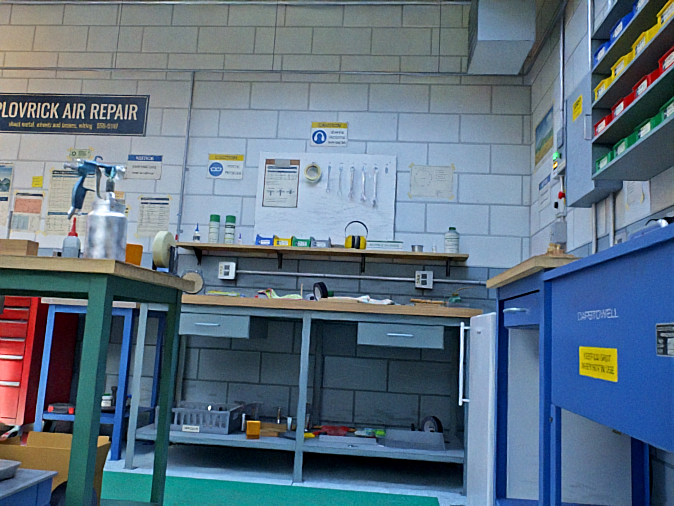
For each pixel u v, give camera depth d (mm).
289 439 2990
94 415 1263
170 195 3820
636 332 815
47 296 1806
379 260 3640
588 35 2574
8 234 1390
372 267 3638
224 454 3369
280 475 2956
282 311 2965
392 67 3815
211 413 3037
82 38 4042
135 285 1449
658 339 747
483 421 2050
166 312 3710
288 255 3695
